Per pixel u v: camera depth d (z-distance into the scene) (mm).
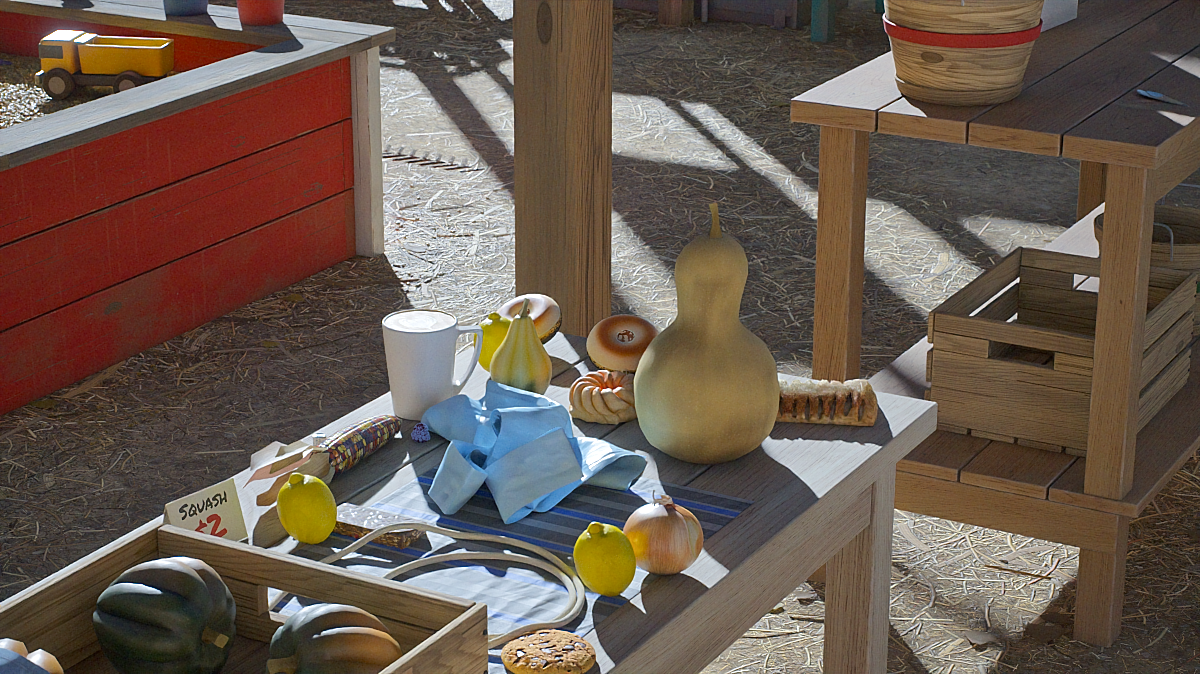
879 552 2842
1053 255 4259
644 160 6573
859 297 3900
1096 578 3789
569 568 2392
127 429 4687
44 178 4748
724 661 3768
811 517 2564
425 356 2755
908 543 4192
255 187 5356
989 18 3641
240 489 2597
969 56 3670
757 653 3795
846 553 2843
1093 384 3699
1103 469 3731
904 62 3736
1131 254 3610
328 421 4730
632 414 2783
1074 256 4243
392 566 2411
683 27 8195
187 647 2082
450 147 6696
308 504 2425
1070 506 3770
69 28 5932
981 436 3973
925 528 4253
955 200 6214
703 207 6146
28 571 4072
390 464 2665
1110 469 3725
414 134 6829
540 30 3209
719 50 7862
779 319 5320
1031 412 3917
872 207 6151
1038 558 4135
